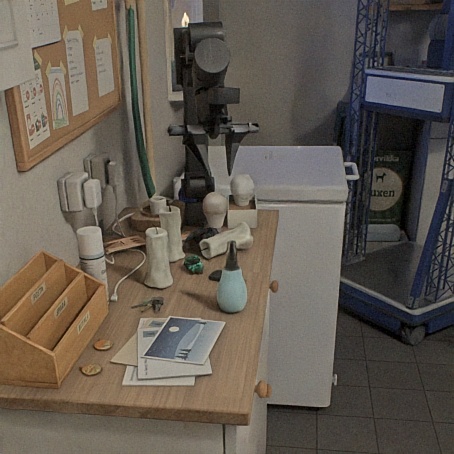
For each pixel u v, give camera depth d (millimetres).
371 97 2651
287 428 2266
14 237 1110
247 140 3740
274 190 1967
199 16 2869
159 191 2216
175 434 965
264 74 3557
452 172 3140
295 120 3643
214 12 3291
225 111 1167
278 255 2063
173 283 1312
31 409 974
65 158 1330
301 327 2169
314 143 3684
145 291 1282
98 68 1473
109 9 1536
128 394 961
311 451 2150
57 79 1235
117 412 948
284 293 2121
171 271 1367
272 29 3445
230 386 969
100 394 963
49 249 1267
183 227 1612
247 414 911
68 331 1018
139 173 1935
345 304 2967
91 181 1307
